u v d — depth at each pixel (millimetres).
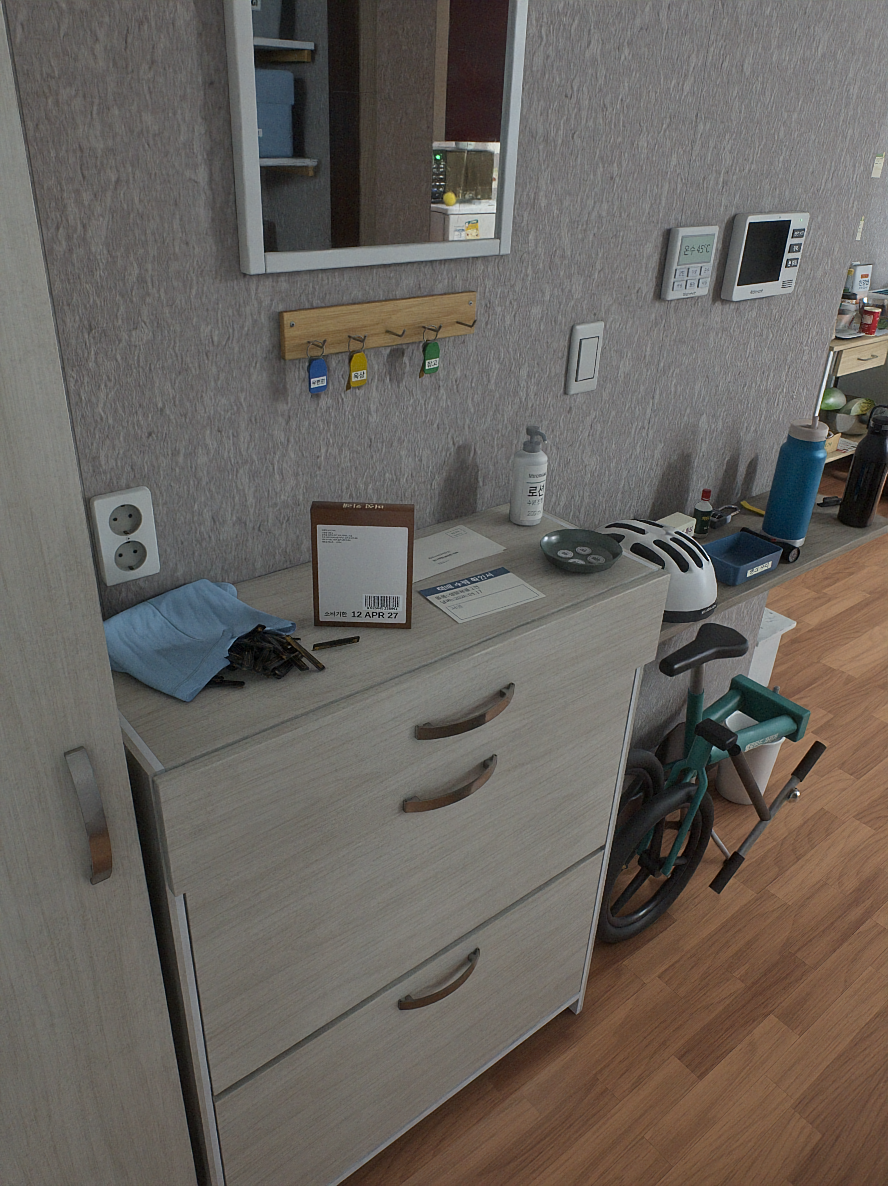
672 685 2184
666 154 1437
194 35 926
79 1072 968
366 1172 1532
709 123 1472
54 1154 994
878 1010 1854
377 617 1134
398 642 1115
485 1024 1572
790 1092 1689
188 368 1068
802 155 1666
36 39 840
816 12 1530
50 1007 905
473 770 1233
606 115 1324
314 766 996
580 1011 1825
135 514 1097
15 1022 884
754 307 1764
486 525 1438
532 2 1166
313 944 1160
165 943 1033
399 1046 1409
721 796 2423
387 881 1209
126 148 928
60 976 897
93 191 924
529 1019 1681
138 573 1122
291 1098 1272
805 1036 1795
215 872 964
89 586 748
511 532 1418
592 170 1350
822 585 3556
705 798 1916
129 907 919
